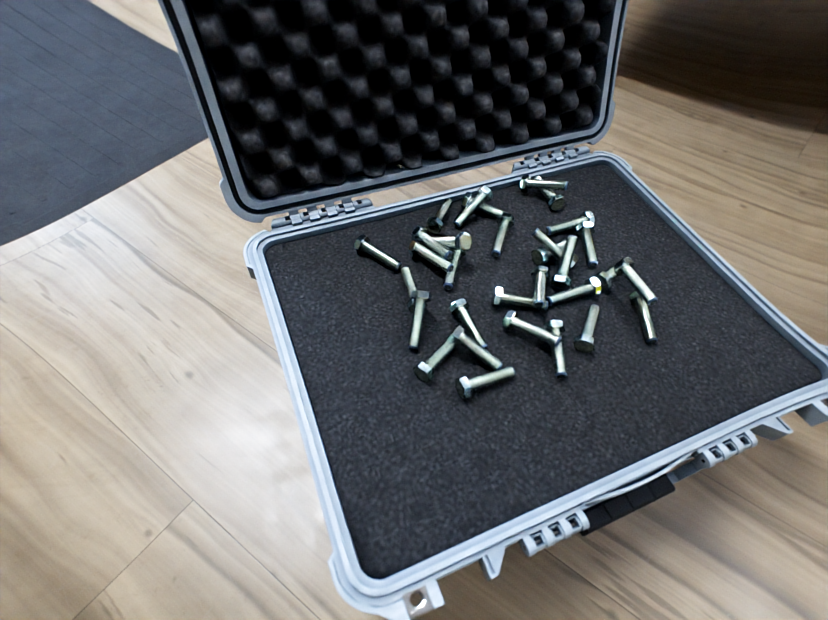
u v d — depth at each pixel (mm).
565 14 529
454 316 471
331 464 378
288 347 433
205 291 666
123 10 1140
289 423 557
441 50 509
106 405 560
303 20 440
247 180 530
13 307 635
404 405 411
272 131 497
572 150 624
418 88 510
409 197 805
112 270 680
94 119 883
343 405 408
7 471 513
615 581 475
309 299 475
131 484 508
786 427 410
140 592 452
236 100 443
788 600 478
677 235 555
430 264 511
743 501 528
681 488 533
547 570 478
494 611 455
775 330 479
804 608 476
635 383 435
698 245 537
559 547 491
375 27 471
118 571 461
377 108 500
